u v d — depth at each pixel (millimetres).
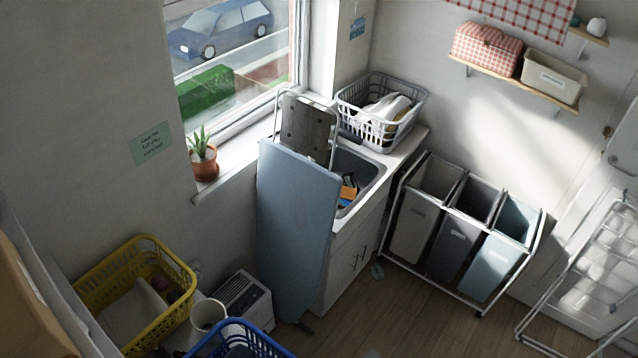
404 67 1984
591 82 1342
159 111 1074
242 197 1674
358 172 1935
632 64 1181
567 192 1693
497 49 1407
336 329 2059
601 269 1649
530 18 962
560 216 1788
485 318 2101
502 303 2178
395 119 1884
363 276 2344
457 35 1490
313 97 1960
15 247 525
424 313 2144
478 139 1921
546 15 922
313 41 1804
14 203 762
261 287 1732
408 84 2002
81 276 1053
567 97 1307
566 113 1503
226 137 1642
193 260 1566
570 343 1907
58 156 835
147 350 1027
